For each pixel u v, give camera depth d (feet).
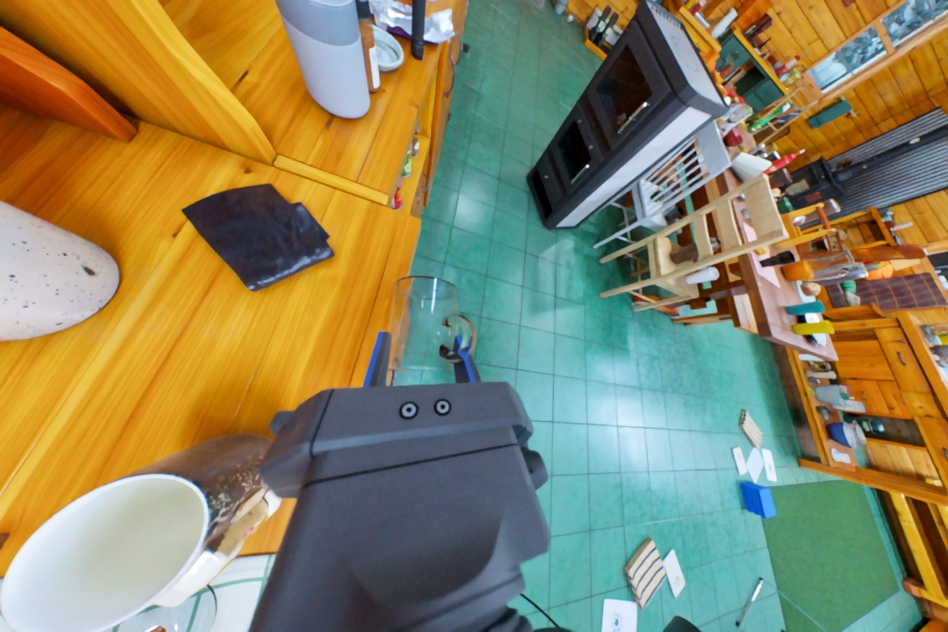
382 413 0.263
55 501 0.527
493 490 0.232
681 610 4.394
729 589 5.000
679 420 5.779
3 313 0.479
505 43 7.105
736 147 5.396
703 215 4.027
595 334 5.392
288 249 0.786
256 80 0.954
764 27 8.431
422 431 0.259
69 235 0.575
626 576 4.130
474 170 5.219
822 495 7.591
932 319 9.364
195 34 0.906
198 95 0.673
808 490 7.323
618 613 3.875
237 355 0.713
